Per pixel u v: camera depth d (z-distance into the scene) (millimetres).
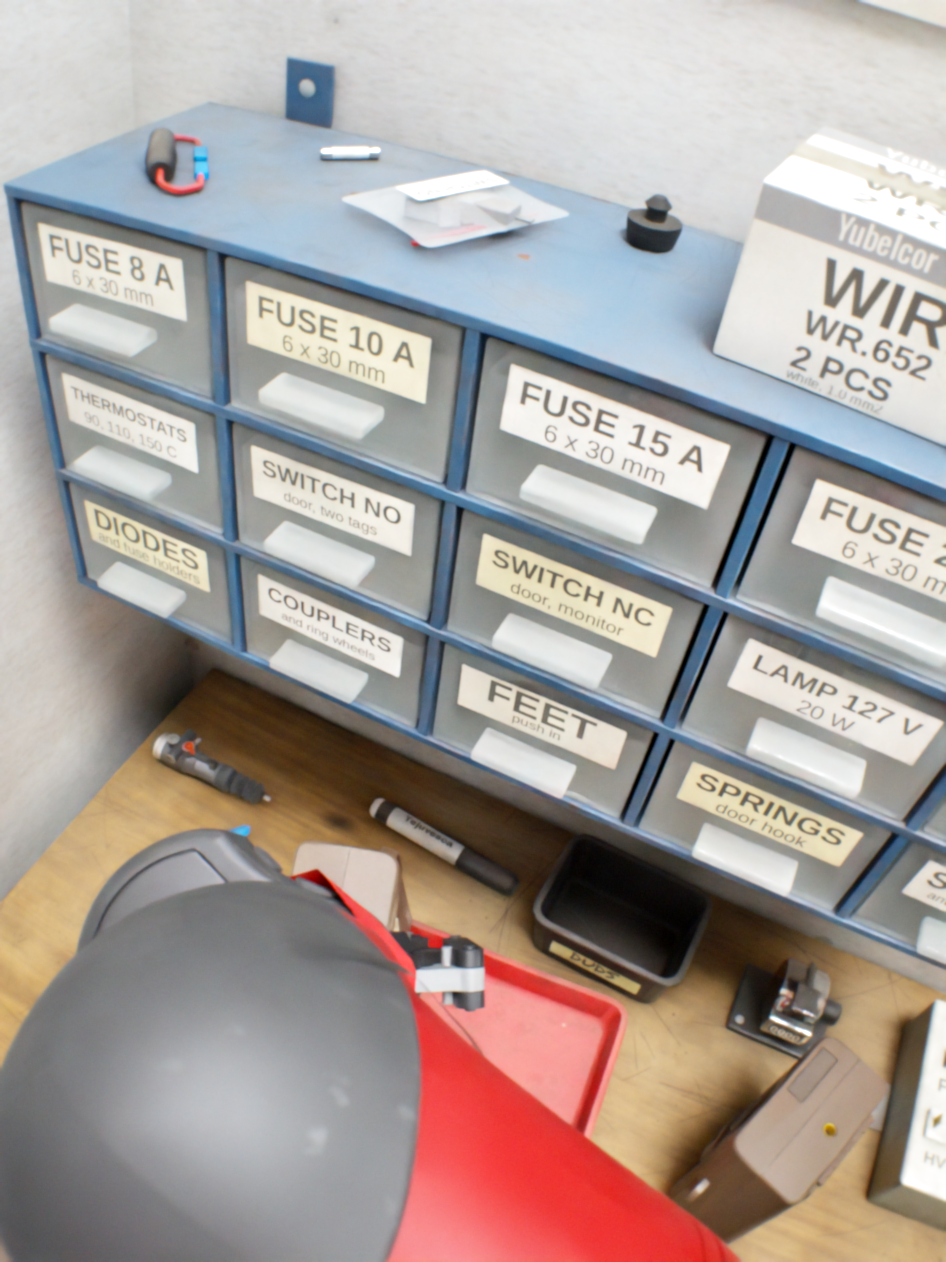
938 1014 662
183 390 447
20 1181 139
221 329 412
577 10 411
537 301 369
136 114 545
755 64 395
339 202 419
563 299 374
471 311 357
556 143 458
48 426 506
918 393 326
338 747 839
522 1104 181
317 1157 143
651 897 744
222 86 511
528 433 380
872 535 342
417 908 741
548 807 808
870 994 729
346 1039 158
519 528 411
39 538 635
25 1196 138
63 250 421
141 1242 134
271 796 795
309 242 385
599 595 417
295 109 493
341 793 807
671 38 403
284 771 815
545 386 363
